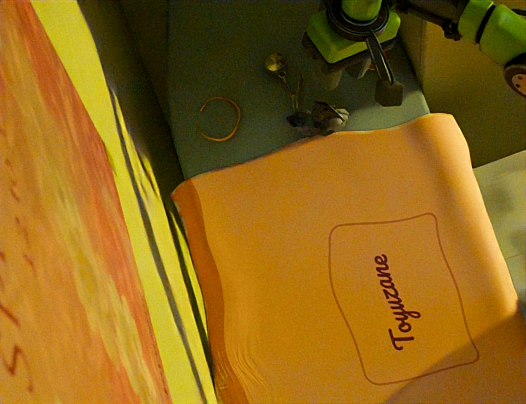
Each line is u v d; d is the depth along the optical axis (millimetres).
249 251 1383
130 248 867
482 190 1529
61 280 526
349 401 1298
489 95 1526
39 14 758
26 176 516
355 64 1314
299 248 1378
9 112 522
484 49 1126
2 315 388
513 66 1114
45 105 645
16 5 646
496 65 1451
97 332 584
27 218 488
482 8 1112
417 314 1330
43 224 523
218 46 1503
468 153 1433
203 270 1384
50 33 789
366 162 1413
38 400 403
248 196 1412
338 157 1420
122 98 1282
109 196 832
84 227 654
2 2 597
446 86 1465
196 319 1390
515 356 1293
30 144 554
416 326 1325
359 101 1449
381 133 1426
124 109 1263
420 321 1327
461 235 1360
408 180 1398
